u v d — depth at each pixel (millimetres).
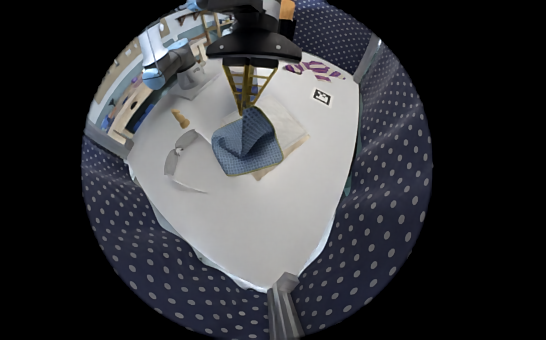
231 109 351
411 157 83
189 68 313
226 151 296
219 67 439
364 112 314
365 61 276
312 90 372
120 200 159
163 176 296
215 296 130
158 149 324
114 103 589
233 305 130
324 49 408
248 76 138
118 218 124
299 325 55
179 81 348
